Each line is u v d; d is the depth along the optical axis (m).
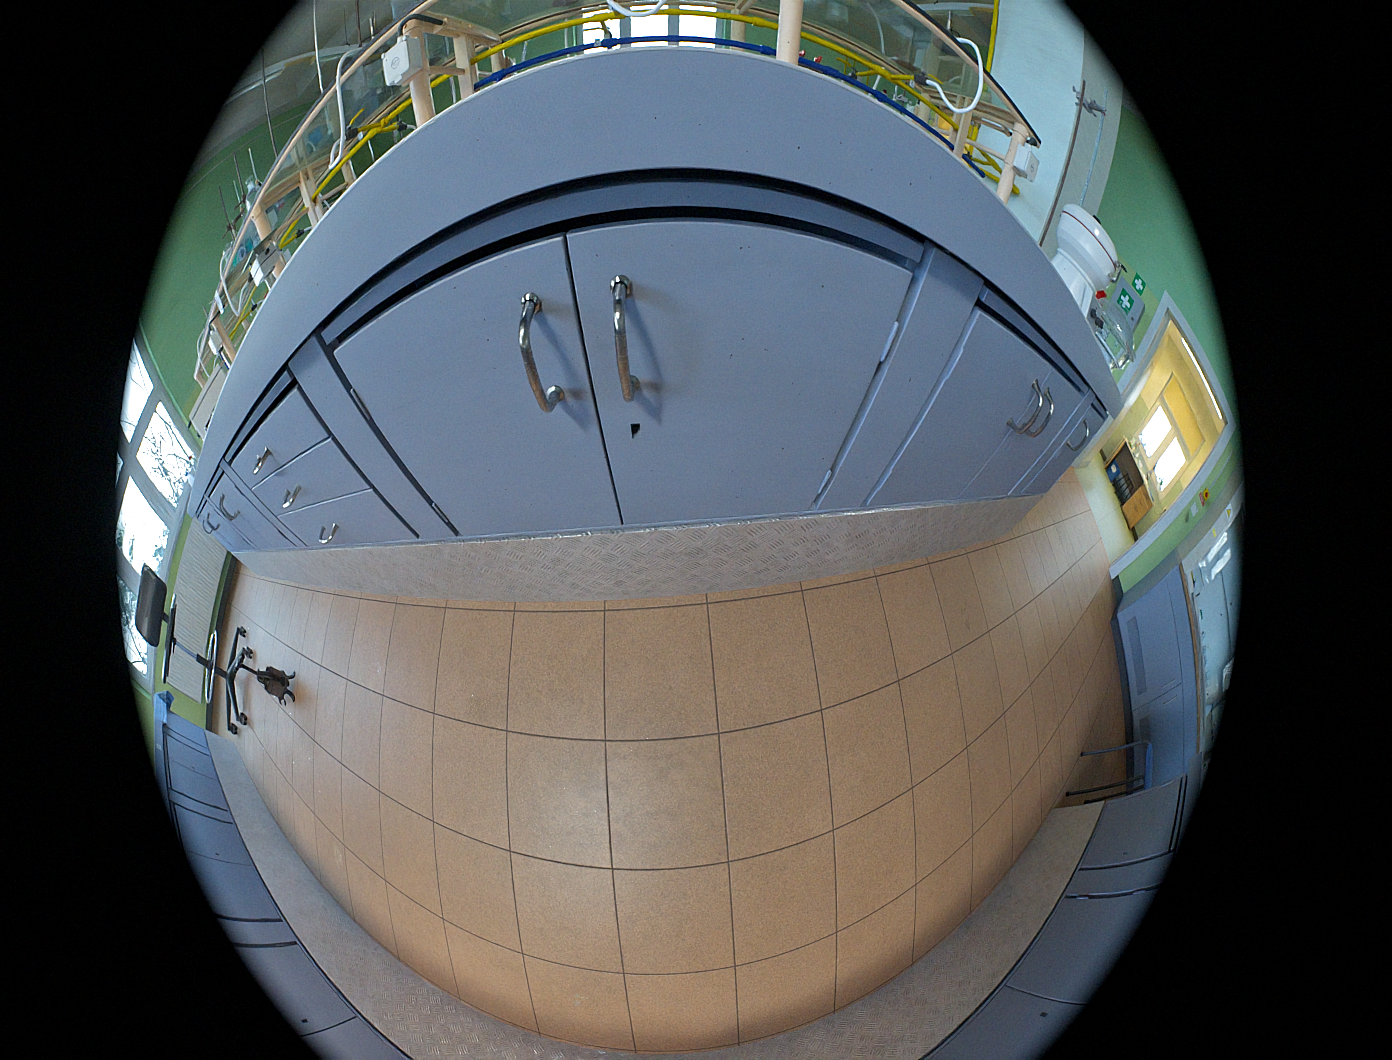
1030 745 0.488
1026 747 0.491
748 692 0.730
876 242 0.201
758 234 0.212
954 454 0.452
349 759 0.479
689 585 0.797
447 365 0.262
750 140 0.136
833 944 0.370
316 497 0.348
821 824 0.556
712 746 0.670
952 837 0.443
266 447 0.196
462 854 0.462
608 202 0.184
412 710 0.630
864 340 0.290
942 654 0.732
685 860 0.534
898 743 0.629
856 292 0.246
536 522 0.518
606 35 0.376
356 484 0.358
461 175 0.119
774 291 0.254
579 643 0.781
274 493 0.283
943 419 0.381
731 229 0.209
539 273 0.219
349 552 0.540
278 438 0.204
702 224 0.206
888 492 0.541
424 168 0.100
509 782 0.592
